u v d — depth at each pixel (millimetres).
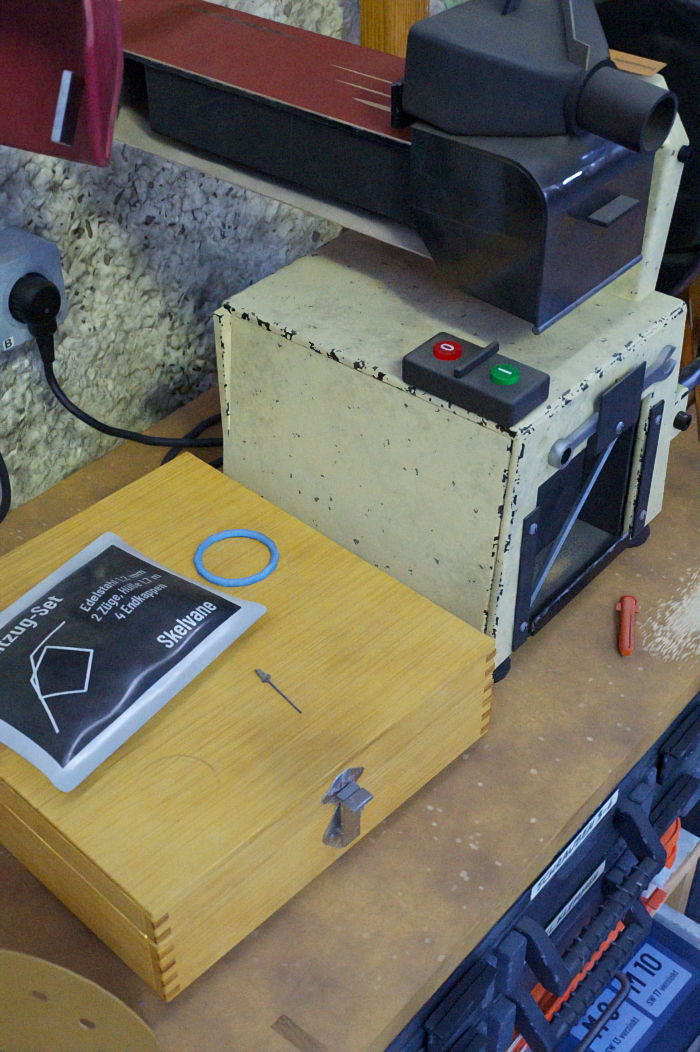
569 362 811
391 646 778
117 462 1067
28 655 740
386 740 736
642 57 837
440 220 770
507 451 771
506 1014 951
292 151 843
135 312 1205
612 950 1025
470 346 793
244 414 907
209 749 720
